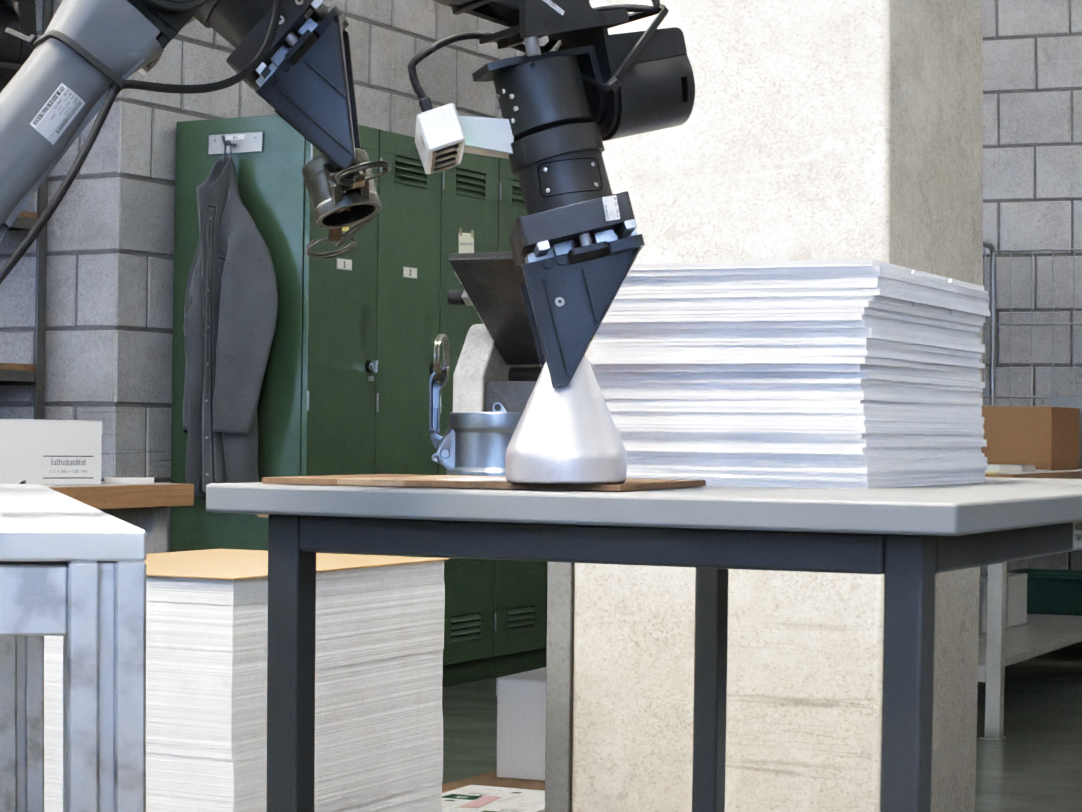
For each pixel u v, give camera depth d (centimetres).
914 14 309.6
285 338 699.7
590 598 317.9
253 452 697.4
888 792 134.8
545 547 145.7
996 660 652.1
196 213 715.4
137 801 117.9
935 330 176.5
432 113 144.6
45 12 703.0
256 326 693.3
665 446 167.0
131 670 117.9
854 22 301.5
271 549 155.5
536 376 401.3
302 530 154.3
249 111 758.9
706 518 137.3
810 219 304.0
